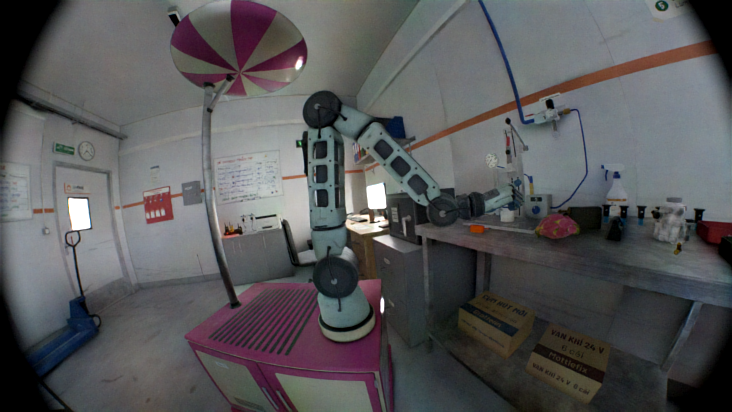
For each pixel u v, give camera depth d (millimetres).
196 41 320
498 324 684
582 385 275
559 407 286
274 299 719
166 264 1961
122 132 1431
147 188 1779
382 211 1930
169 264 1986
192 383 604
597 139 460
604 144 436
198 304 1567
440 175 1533
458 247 1108
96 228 1057
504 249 457
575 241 337
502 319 707
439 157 1502
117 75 701
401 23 1439
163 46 813
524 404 366
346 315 468
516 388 444
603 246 261
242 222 2462
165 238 1958
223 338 438
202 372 712
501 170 632
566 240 360
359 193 3227
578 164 569
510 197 348
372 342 452
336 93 2881
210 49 373
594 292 516
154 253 1864
